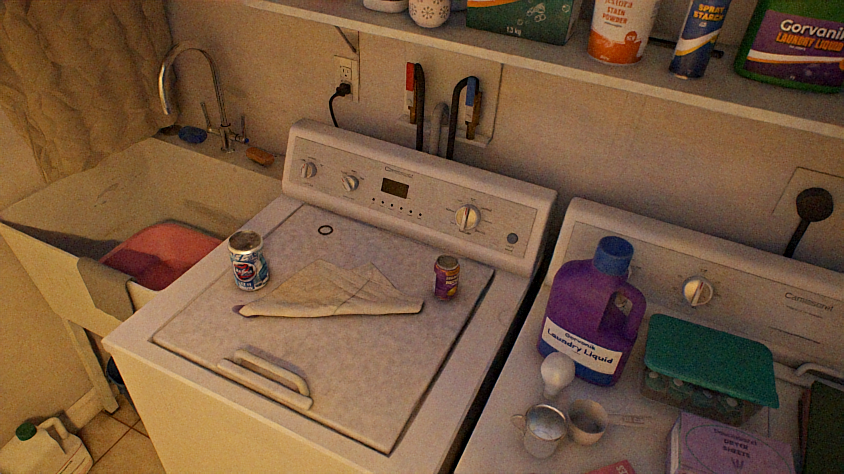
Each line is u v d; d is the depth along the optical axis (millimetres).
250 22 1508
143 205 1849
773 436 991
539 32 1003
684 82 904
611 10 895
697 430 903
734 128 1128
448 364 1079
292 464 1027
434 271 1166
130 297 1322
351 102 1509
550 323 1039
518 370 1076
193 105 1789
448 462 988
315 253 1299
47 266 1437
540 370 1078
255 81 1618
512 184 1262
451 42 997
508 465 925
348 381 1031
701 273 1123
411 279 1247
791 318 1078
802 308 1068
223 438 1104
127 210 1798
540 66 951
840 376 1042
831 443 927
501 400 1022
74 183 1611
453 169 1298
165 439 1260
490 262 1299
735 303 1110
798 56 872
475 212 1252
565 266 1001
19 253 1470
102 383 1885
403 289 1222
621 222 1171
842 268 1188
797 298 1068
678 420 930
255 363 1010
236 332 1107
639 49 931
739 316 1112
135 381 1141
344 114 1543
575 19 1021
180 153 1753
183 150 1739
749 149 1137
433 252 1321
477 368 1075
